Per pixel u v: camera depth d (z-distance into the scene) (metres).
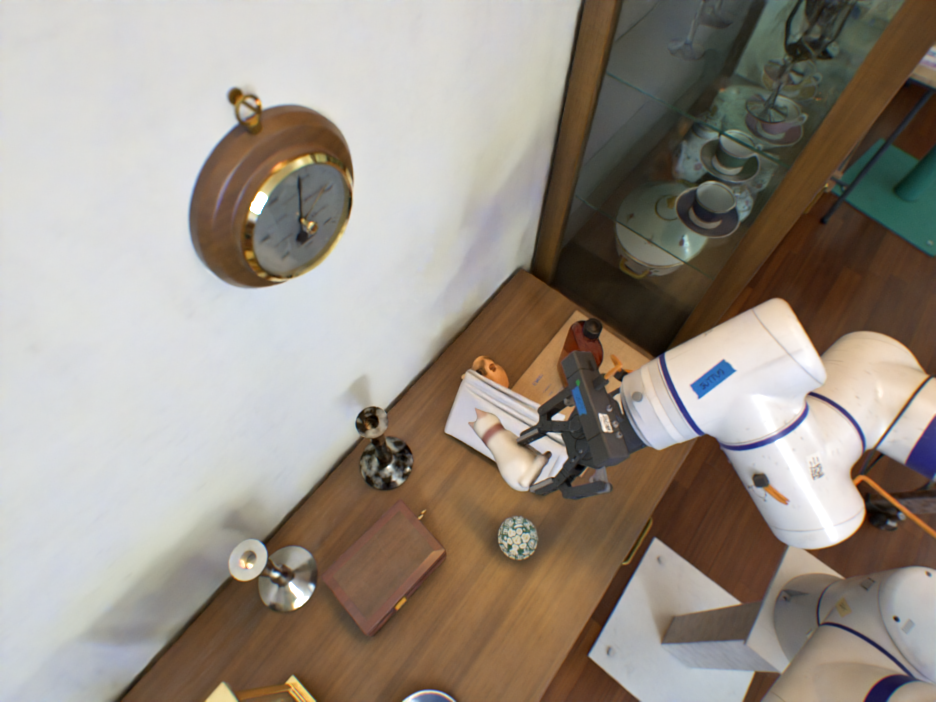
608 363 1.133
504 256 1.151
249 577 0.732
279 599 0.891
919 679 0.712
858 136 0.670
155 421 0.567
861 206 2.594
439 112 0.670
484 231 0.990
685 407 0.577
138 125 0.384
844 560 1.825
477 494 0.999
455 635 0.887
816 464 0.556
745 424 0.561
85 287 0.420
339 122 0.541
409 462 1.015
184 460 0.645
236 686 0.845
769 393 0.546
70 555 0.577
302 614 0.895
